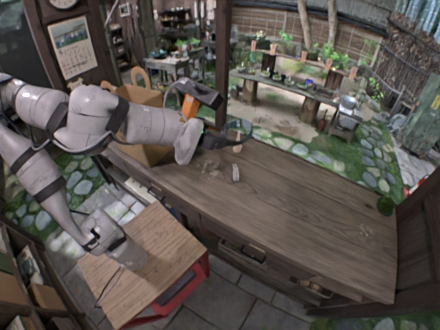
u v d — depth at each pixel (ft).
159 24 16.933
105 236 1.183
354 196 2.249
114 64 10.564
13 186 5.549
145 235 2.174
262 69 12.259
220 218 2.130
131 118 0.829
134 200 5.416
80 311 2.941
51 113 0.668
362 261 1.573
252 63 14.474
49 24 2.383
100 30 3.375
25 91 0.638
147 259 1.939
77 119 0.648
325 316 2.394
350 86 11.195
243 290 3.621
